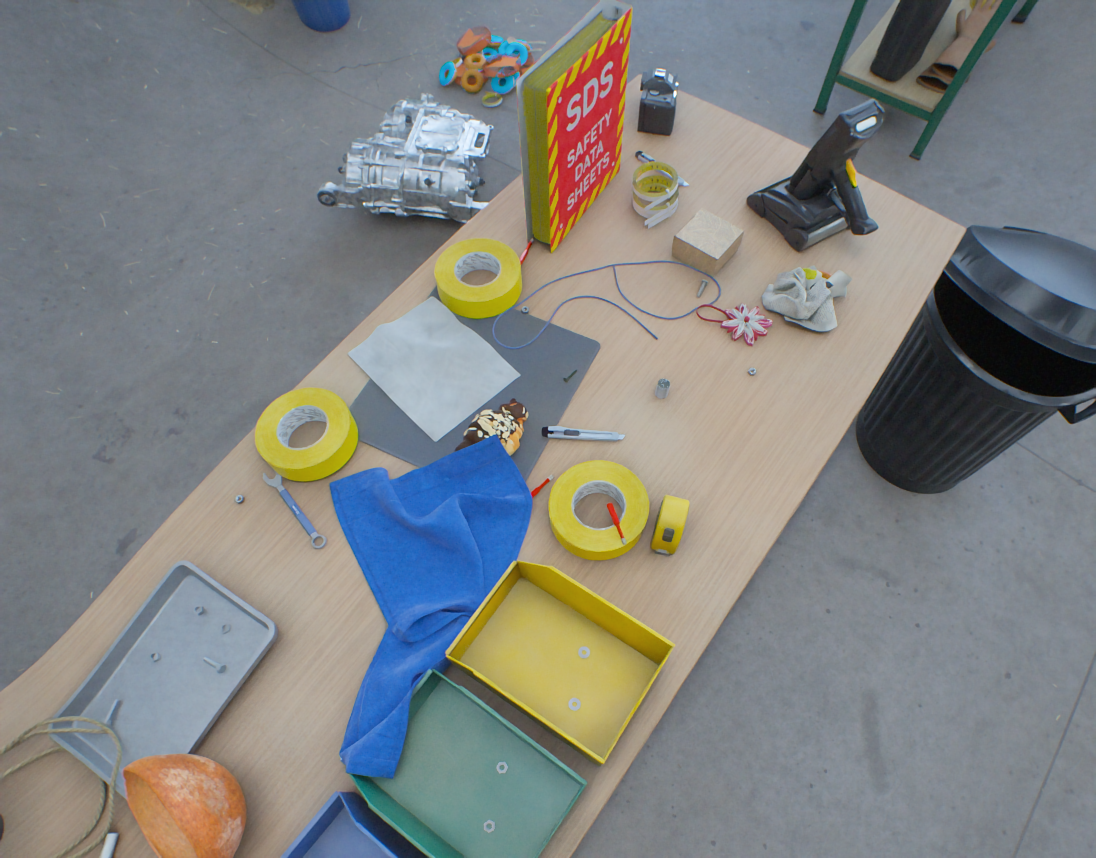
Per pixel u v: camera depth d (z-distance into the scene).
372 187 2.114
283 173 2.424
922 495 1.926
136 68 2.622
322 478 0.984
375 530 0.952
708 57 2.710
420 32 2.770
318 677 0.875
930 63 2.403
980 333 1.775
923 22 2.220
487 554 0.939
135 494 1.911
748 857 1.565
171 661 0.878
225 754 0.835
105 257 2.269
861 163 2.464
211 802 0.700
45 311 2.172
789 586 1.819
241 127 2.532
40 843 0.792
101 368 2.085
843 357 1.073
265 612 0.907
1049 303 1.300
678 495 0.978
